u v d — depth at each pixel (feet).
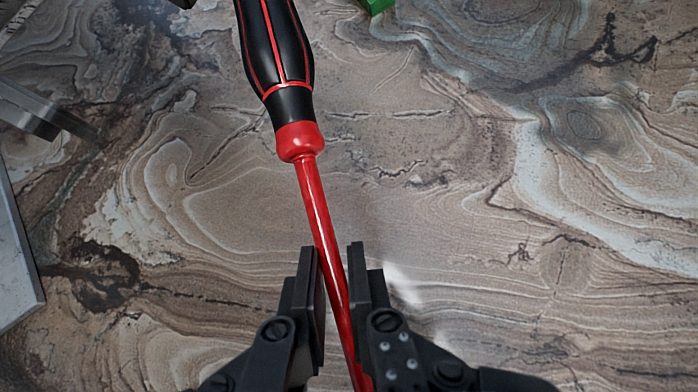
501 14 1.158
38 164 1.351
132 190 1.230
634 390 0.796
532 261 0.916
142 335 1.061
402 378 0.275
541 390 0.280
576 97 1.025
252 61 0.486
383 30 1.230
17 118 0.418
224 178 1.172
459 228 0.977
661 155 0.933
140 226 1.179
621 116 0.984
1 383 1.102
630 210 0.908
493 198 0.984
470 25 1.168
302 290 0.378
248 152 1.184
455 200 1.003
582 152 0.975
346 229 1.039
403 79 1.155
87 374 1.057
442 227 0.987
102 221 1.215
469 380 0.287
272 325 0.353
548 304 0.879
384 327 0.329
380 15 1.252
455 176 1.024
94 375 1.052
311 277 0.405
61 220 1.250
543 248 0.920
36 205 1.292
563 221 0.931
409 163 1.063
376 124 1.124
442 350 0.317
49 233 1.242
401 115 1.116
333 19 1.287
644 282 0.854
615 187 0.931
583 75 1.041
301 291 0.376
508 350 0.866
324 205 0.475
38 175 1.334
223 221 1.125
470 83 1.104
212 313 1.040
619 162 0.948
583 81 1.035
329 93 1.193
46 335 1.123
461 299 0.921
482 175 1.009
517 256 0.927
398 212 1.024
